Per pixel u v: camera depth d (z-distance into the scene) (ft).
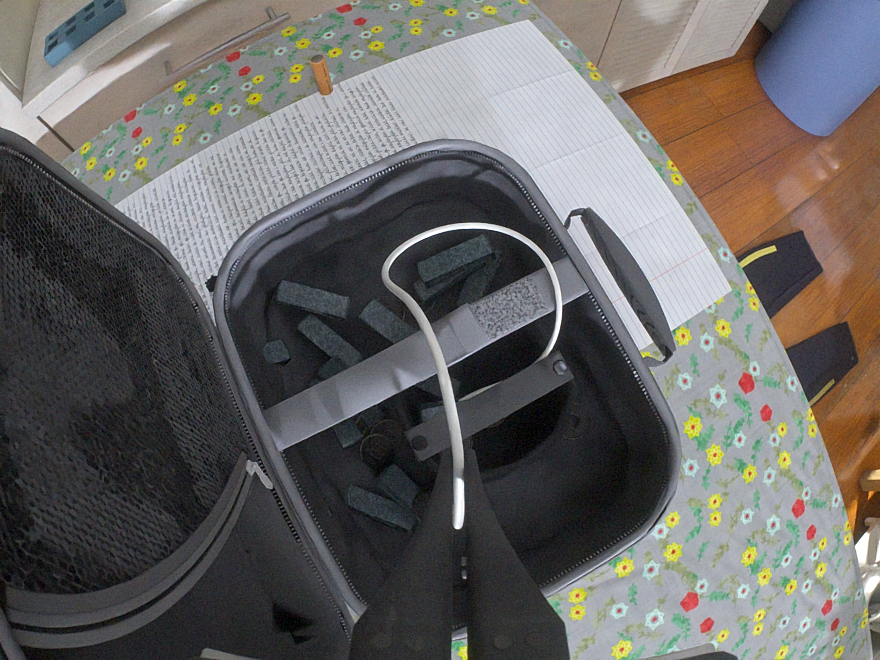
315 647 0.776
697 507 1.141
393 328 1.125
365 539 1.033
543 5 2.613
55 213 0.586
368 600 0.855
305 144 1.403
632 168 1.385
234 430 0.875
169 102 1.471
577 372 1.180
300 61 1.497
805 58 3.761
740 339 1.255
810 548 1.088
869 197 4.383
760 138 4.501
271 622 0.798
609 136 1.414
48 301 0.463
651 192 1.365
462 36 1.520
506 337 1.192
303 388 1.188
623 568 1.106
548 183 1.367
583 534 0.991
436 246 1.295
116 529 0.411
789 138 4.530
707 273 1.303
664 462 0.911
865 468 3.567
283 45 1.521
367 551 1.003
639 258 1.312
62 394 0.431
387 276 0.788
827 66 3.544
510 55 1.496
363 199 1.096
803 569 1.071
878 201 4.377
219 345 0.952
